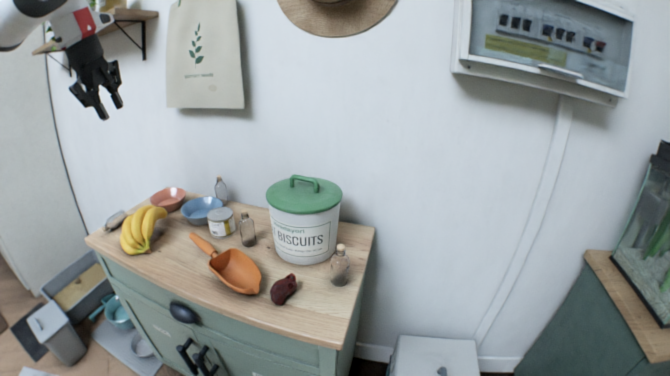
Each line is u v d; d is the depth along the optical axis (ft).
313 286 1.880
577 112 1.820
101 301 3.736
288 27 2.186
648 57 1.391
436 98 2.133
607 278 1.699
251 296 1.736
